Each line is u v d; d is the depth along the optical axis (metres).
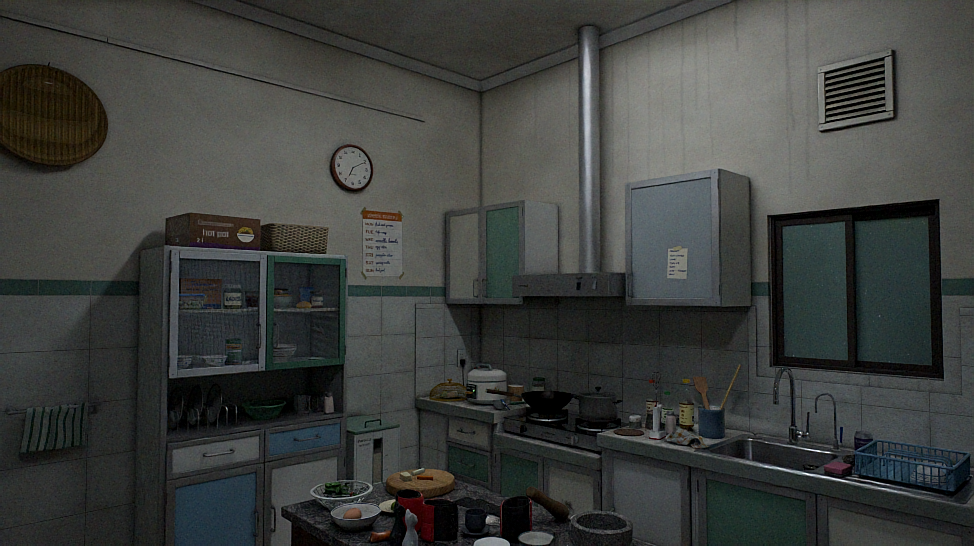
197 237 2.826
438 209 4.298
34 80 2.731
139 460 2.908
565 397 3.678
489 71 4.348
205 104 3.234
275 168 3.489
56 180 2.778
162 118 3.089
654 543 2.802
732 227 2.949
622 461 2.938
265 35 3.469
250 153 3.392
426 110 4.248
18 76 2.685
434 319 4.233
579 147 3.635
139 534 2.876
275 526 2.961
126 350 2.949
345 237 3.786
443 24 3.603
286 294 3.349
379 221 3.957
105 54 2.924
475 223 4.103
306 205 3.613
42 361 2.722
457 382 4.360
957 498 2.037
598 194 3.599
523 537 1.629
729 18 3.205
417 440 4.118
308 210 3.621
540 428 3.379
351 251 3.813
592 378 3.773
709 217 2.897
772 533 2.422
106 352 2.892
